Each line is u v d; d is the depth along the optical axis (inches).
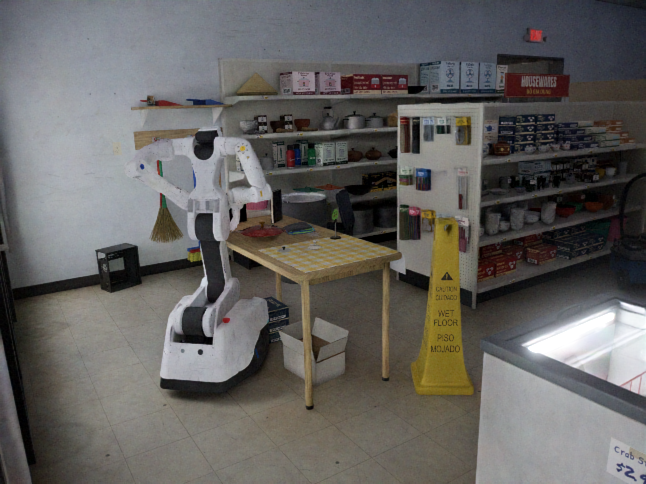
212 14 189.50
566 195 196.56
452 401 106.26
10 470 22.63
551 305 155.11
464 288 156.44
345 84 212.20
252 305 120.87
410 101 243.77
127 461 90.22
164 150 111.92
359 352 129.04
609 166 203.08
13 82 160.39
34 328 148.48
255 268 200.22
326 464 88.39
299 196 187.54
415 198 168.62
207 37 190.17
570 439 48.69
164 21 181.05
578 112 190.88
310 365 102.66
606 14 317.60
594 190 206.38
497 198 154.22
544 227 167.80
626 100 207.78
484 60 268.13
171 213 195.65
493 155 160.06
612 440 44.97
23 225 169.62
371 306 158.73
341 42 220.75
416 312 153.08
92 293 176.86
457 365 108.82
